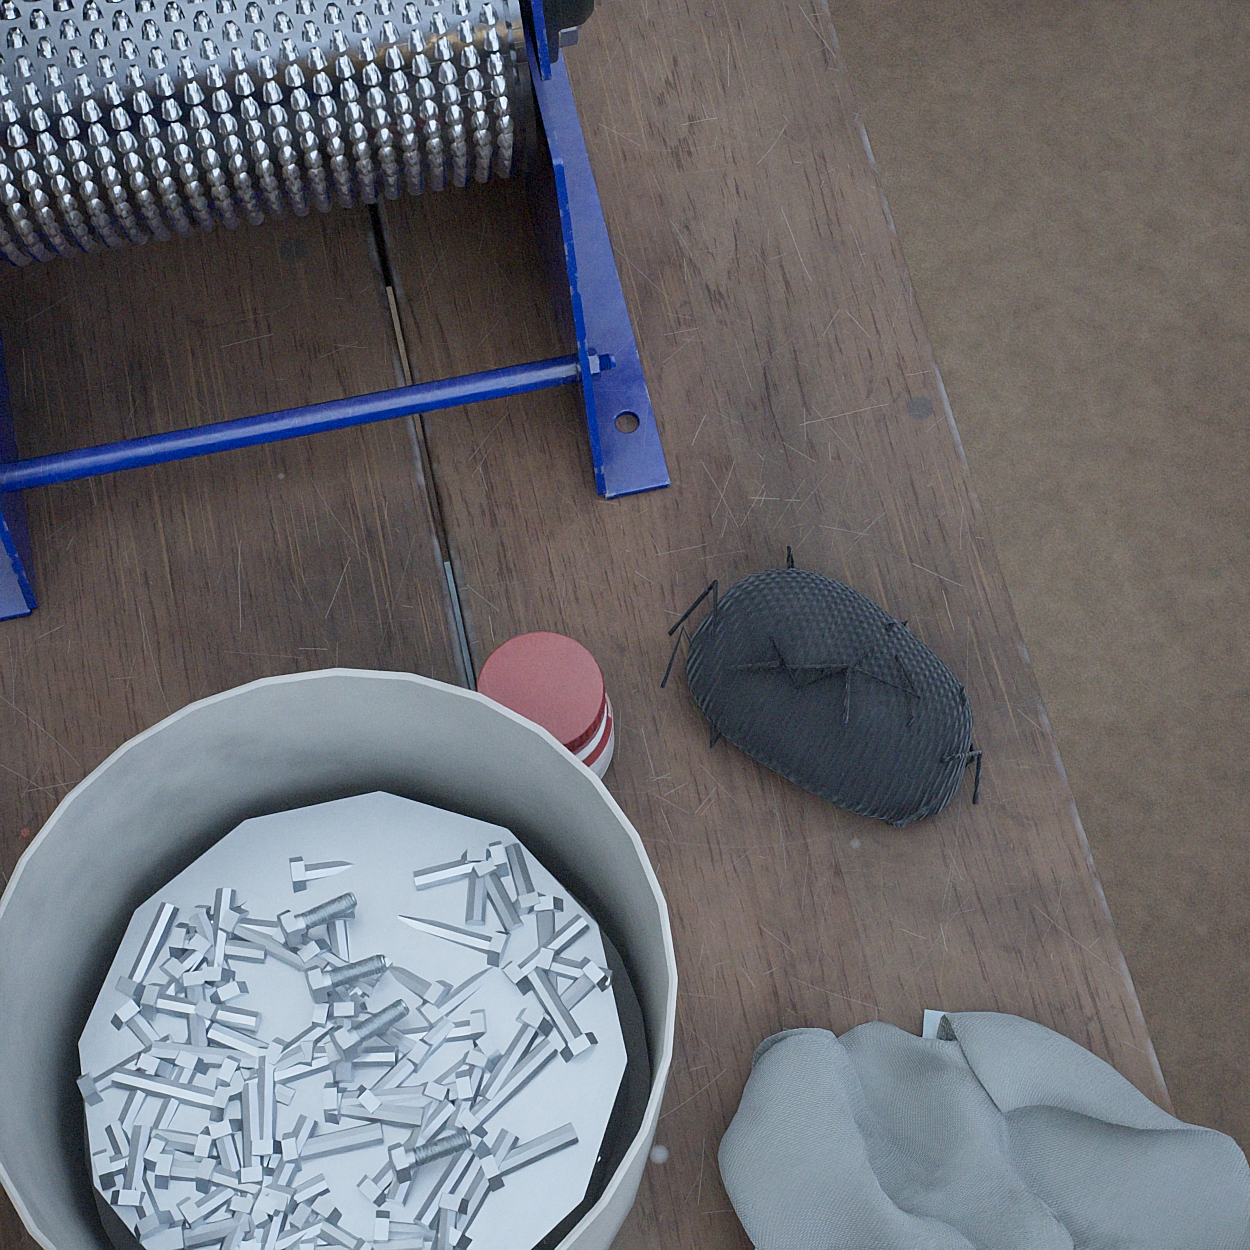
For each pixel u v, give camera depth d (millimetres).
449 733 957
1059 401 2105
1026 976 1016
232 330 1147
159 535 1103
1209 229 2175
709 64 1209
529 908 966
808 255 1163
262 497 1111
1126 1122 962
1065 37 2262
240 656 1078
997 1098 957
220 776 973
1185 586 2031
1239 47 2255
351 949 965
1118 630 2015
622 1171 848
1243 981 1892
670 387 1133
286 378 1137
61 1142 954
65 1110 966
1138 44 2258
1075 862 1036
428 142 963
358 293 1155
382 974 960
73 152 927
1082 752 1971
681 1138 989
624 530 1103
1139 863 1932
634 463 1113
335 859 980
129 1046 950
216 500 1110
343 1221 921
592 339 1140
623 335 1141
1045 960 1019
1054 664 2003
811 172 1182
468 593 1090
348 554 1099
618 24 1219
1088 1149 972
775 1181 922
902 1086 985
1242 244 2168
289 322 1149
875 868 1036
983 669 1073
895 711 1021
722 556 1097
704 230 1169
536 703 999
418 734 968
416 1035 948
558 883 975
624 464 1112
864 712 1020
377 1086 939
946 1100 956
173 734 926
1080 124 2223
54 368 1139
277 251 1165
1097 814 1949
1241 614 2020
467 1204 919
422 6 923
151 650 1080
